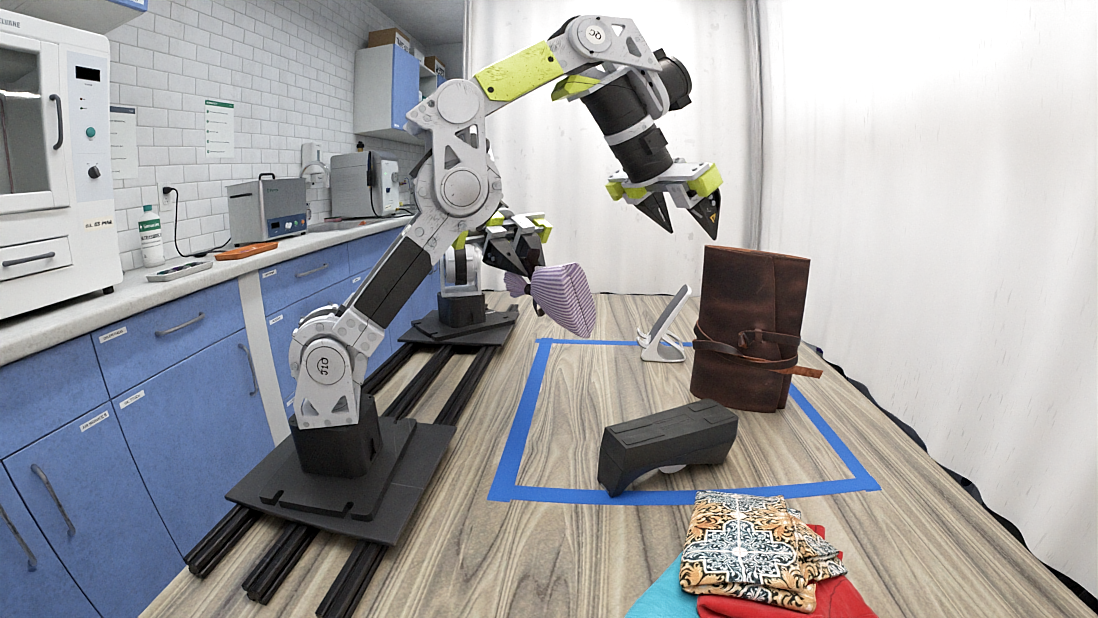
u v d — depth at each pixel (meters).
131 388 0.691
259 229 1.434
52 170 0.530
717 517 0.337
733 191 1.133
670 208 1.178
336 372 0.366
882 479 0.389
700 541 0.309
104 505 0.576
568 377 0.716
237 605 0.252
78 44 0.525
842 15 0.560
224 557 0.297
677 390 0.659
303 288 1.430
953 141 0.374
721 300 0.583
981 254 0.344
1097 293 0.202
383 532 0.335
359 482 0.387
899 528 0.312
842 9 0.555
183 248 1.365
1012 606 0.192
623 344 0.858
